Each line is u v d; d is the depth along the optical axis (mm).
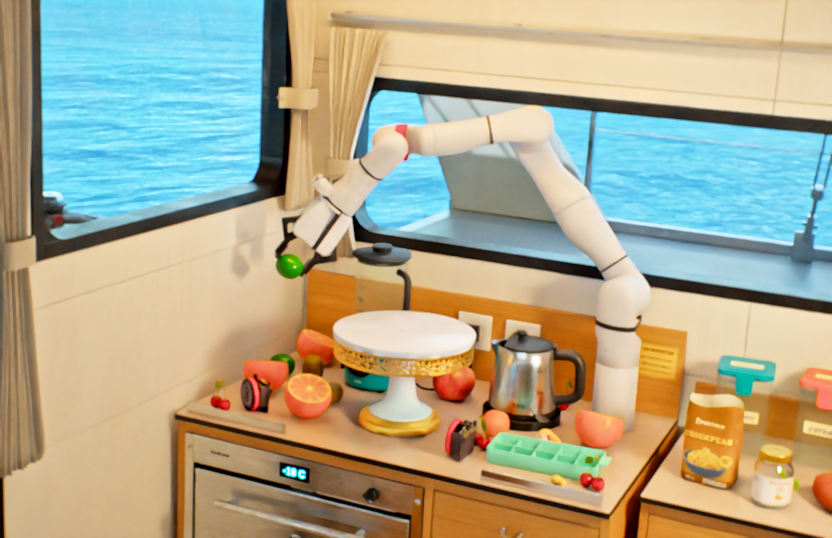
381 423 2511
